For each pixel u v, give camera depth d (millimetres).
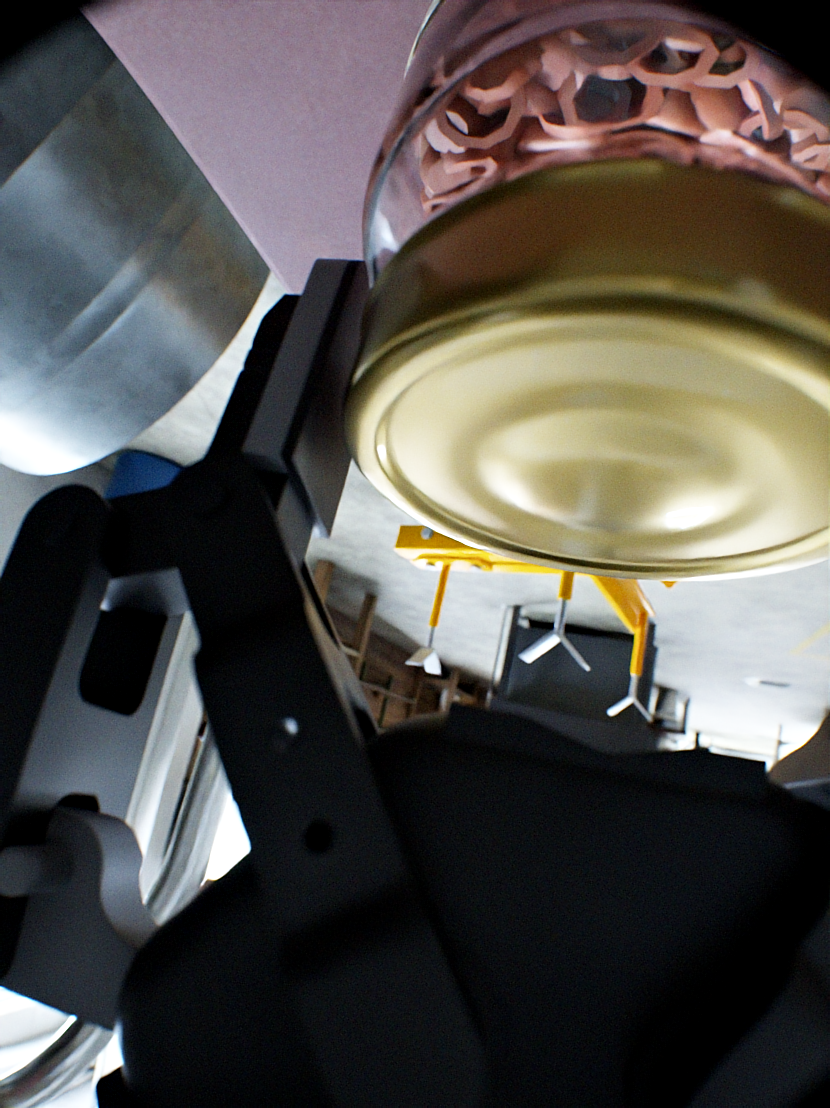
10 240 416
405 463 81
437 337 52
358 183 179
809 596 2041
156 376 609
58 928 57
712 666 3504
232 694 52
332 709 50
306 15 128
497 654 3172
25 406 558
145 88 156
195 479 65
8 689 60
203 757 316
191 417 1823
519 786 52
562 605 682
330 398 78
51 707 60
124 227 479
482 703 7708
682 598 2414
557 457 69
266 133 166
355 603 4188
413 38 130
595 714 3045
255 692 52
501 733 55
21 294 455
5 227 406
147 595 75
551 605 3007
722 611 2451
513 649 3114
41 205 414
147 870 2805
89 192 437
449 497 89
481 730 55
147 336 567
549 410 61
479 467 78
